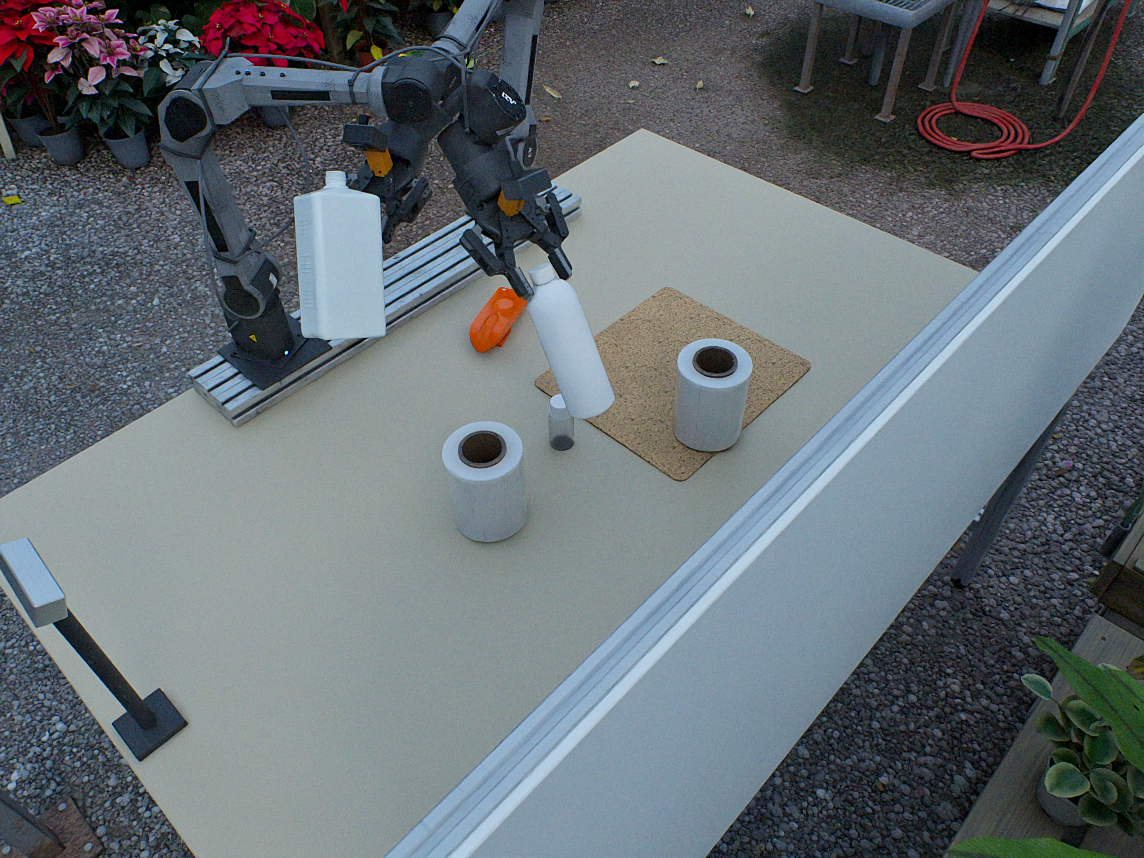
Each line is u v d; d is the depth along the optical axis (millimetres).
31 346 2576
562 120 3423
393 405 1354
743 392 1199
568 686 418
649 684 438
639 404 1338
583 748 410
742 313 1485
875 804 1636
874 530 682
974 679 1798
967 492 989
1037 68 3629
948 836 1594
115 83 2957
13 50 2815
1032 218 2905
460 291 1542
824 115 3395
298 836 922
